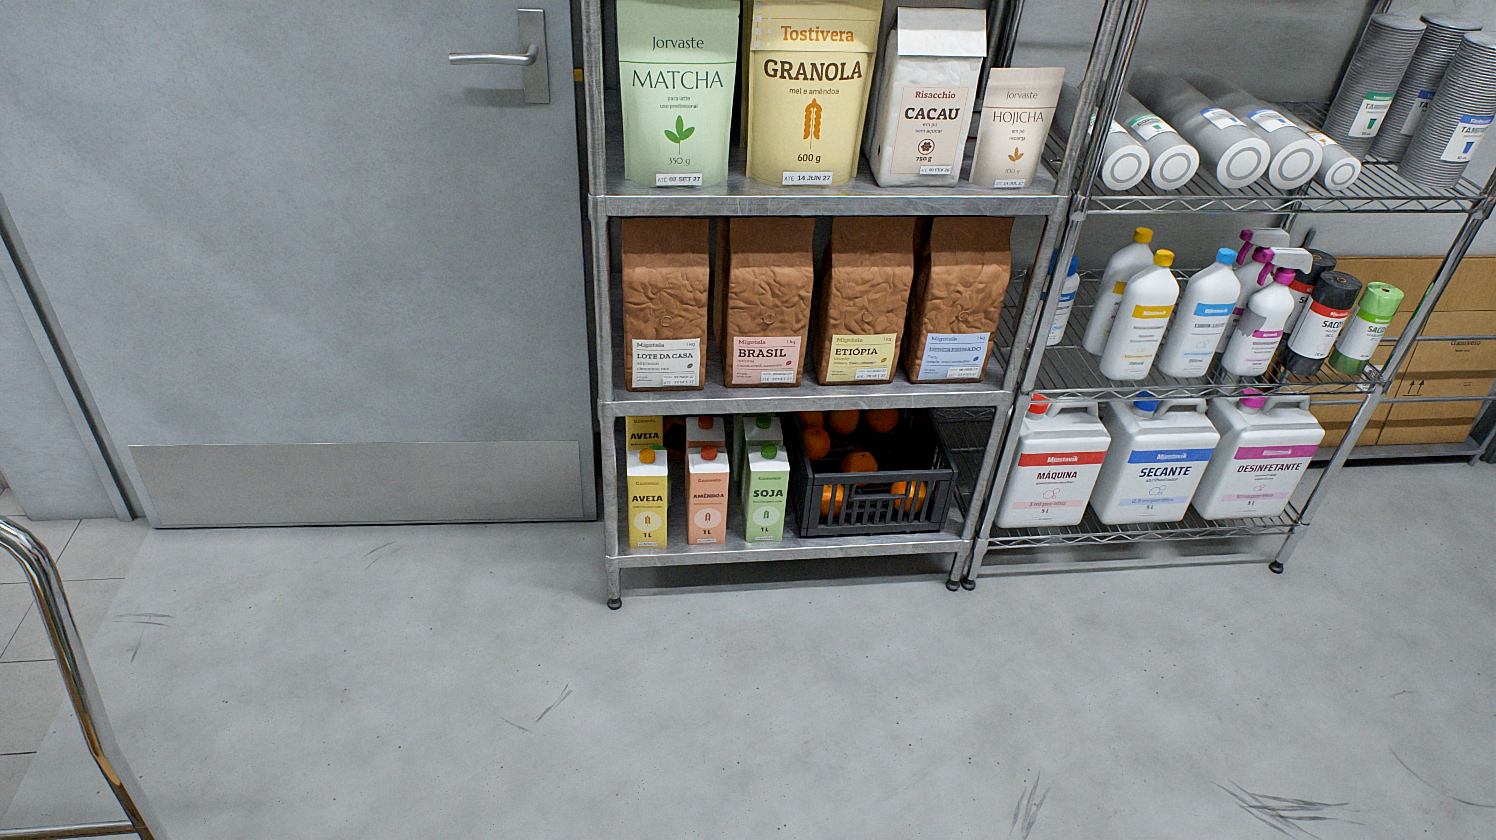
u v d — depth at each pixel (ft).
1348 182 5.205
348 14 4.832
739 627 6.448
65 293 5.638
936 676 6.227
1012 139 4.857
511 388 6.324
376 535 6.913
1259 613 6.814
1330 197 5.182
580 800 5.419
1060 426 6.213
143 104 5.017
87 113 5.021
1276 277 5.677
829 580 6.824
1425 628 6.793
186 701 5.768
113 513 6.872
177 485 6.581
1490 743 6.068
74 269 5.550
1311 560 7.262
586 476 6.848
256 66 4.948
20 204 5.288
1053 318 5.458
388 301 5.851
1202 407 6.377
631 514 6.097
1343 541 7.446
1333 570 7.192
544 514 7.034
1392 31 5.117
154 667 5.941
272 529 6.900
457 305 5.908
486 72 5.064
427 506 6.891
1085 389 5.817
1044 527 7.376
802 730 5.856
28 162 5.151
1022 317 5.440
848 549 6.430
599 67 4.300
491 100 5.157
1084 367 7.625
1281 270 5.656
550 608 6.482
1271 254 5.545
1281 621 6.767
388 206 5.476
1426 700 6.302
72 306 5.693
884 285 5.283
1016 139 4.859
